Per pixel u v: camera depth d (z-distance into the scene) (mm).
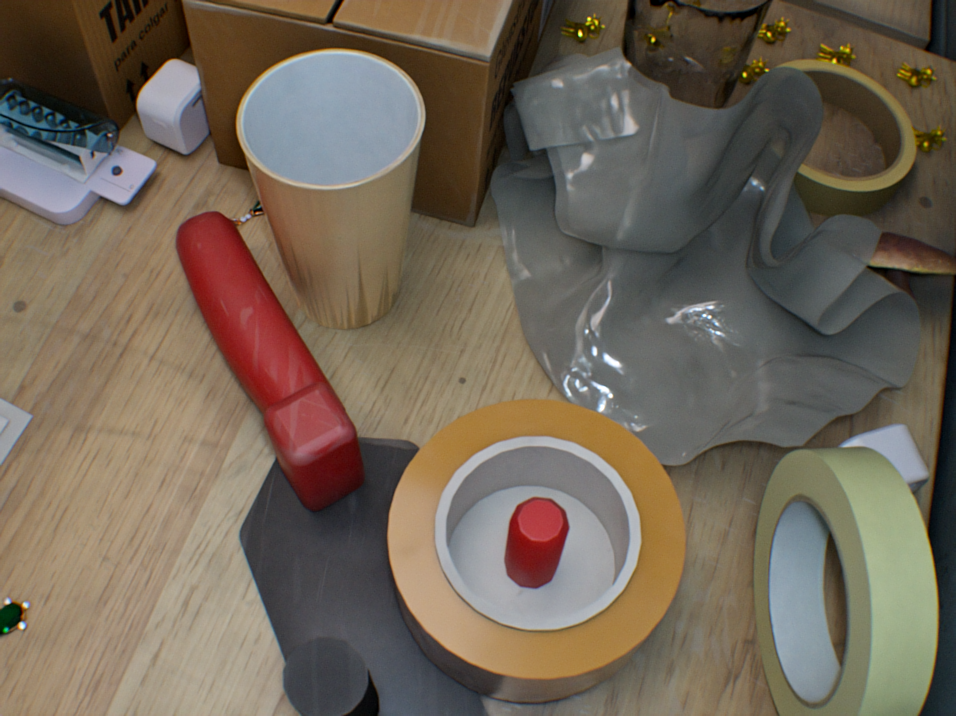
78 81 492
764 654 402
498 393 460
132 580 406
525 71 537
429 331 474
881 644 303
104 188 491
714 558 427
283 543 416
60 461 430
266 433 443
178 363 458
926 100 575
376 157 441
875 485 329
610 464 382
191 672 389
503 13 414
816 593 399
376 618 401
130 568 408
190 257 438
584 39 572
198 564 412
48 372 451
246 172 514
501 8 415
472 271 492
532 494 415
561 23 582
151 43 517
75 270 479
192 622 399
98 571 407
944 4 707
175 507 423
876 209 527
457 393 459
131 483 427
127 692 382
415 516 369
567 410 393
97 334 462
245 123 381
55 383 448
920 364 482
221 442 440
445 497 371
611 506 388
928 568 309
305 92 410
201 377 455
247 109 383
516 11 438
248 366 411
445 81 419
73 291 473
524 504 361
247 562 414
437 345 471
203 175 512
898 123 530
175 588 406
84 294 473
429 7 413
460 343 472
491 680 354
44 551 409
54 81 501
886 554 310
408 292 484
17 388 446
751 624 413
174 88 491
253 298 424
